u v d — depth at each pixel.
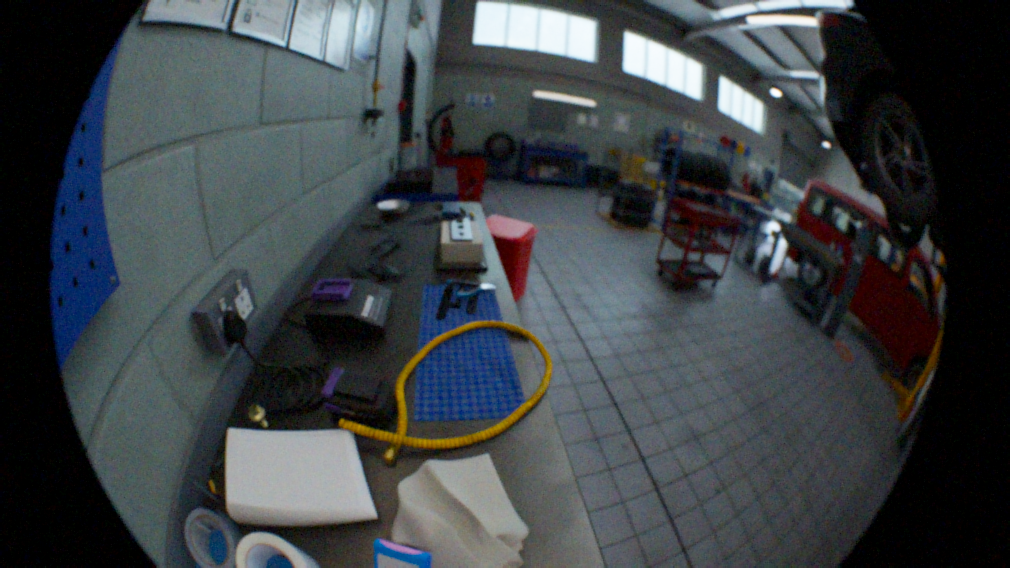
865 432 0.643
